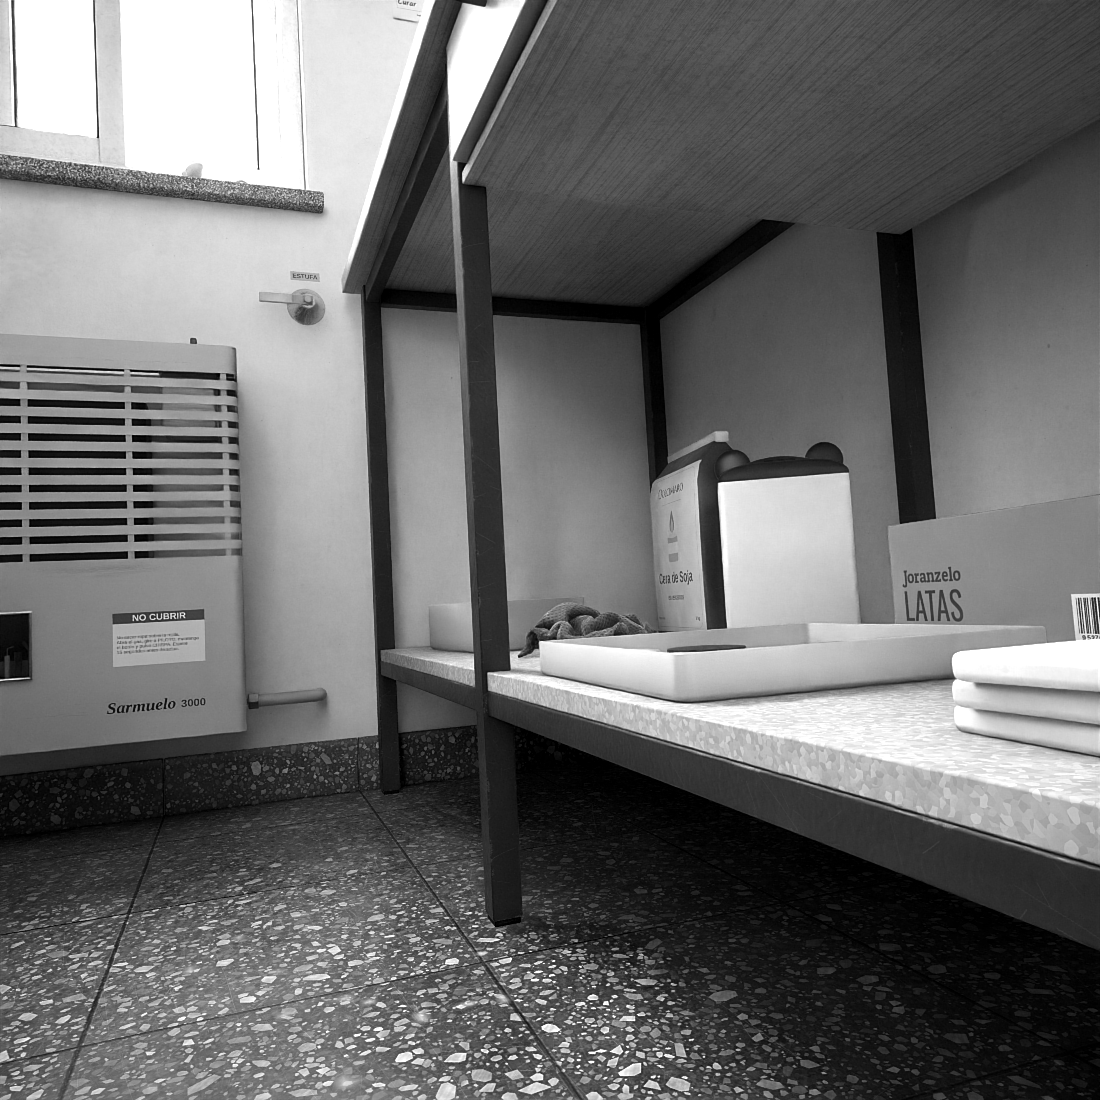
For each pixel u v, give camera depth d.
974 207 1.012
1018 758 0.311
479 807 1.313
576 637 0.992
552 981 0.700
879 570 1.172
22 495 1.206
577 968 0.722
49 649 1.201
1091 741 0.306
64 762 1.348
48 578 1.208
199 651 1.264
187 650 1.259
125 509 1.248
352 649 1.509
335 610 1.505
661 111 0.762
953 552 0.742
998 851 0.276
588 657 0.654
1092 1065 0.547
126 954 0.812
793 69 0.713
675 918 0.821
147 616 1.245
